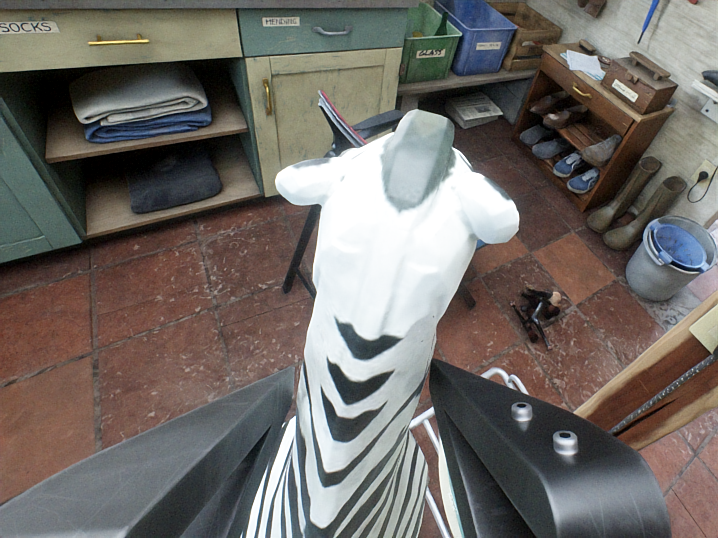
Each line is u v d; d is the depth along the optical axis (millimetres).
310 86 1351
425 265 84
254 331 1275
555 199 2106
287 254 1500
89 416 1030
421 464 180
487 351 1413
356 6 1224
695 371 499
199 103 1277
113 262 1326
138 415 1055
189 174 1466
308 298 1399
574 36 2205
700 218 1859
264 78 1234
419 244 83
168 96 1200
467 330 1452
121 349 1153
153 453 67
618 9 1959
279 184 89
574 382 1407
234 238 1496
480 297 1566
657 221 1773
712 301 490
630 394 630
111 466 63
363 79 1453
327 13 1214
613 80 1769
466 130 2373
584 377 1429
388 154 89
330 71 1356
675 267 1571
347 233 82
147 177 1420
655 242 1650
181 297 1297
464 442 104
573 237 1931
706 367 513
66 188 1195
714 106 1696
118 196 1389
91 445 991
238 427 81
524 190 2100
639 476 64
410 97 1883
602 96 1804
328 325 89
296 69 1275
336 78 1387
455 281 91
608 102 1785
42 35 887
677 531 1156
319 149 1550
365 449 100
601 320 1622
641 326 1648
